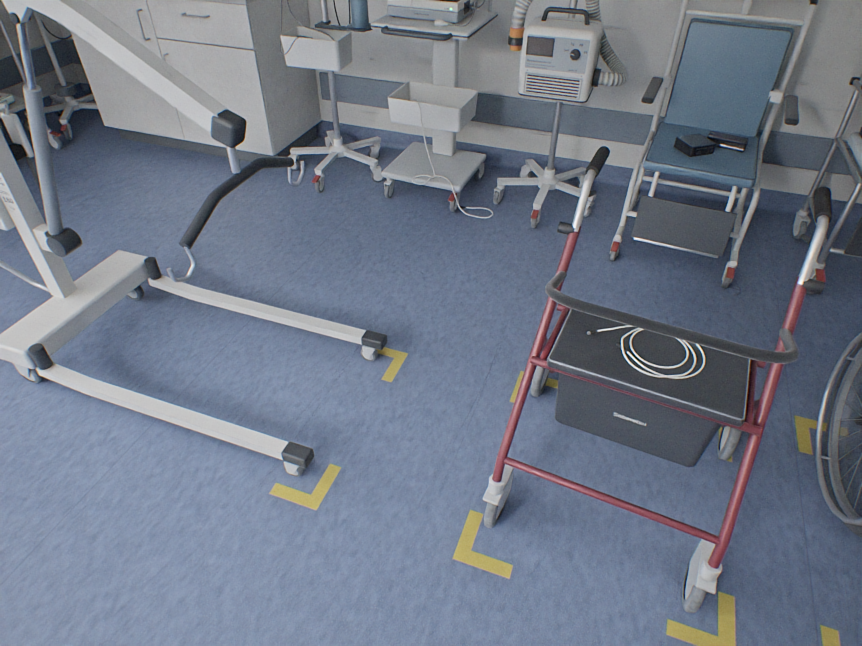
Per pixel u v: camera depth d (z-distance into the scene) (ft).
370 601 5.011
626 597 5.039
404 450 6.212
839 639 4.783
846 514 5.403
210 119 4.657
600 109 10.039
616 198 10.356
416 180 9.873
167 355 7.308
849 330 7.682
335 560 5.288
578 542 5.423
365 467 6.048
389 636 4.796
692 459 4.660
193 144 11.688
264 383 6.947
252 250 9.092
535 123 10.567
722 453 5.890
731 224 7.728
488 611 4.949
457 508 5.689
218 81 10.301
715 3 8.625
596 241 9.298
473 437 6.343
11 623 4.870
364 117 11.799
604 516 5.625
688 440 4.545
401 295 8.236
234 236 9.397
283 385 6.923
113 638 4.782
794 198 9.857
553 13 9.459
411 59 10.740
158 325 7.741
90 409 6.638
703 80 8.505
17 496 5.784
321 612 4.941
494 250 9.100
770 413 6.605
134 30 10.275
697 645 4.745
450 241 9.293
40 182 5.914
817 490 5.847
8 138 12.272
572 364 4.467
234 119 4.656
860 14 8.121
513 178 10.000
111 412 6.605
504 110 10.623
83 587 5.099
